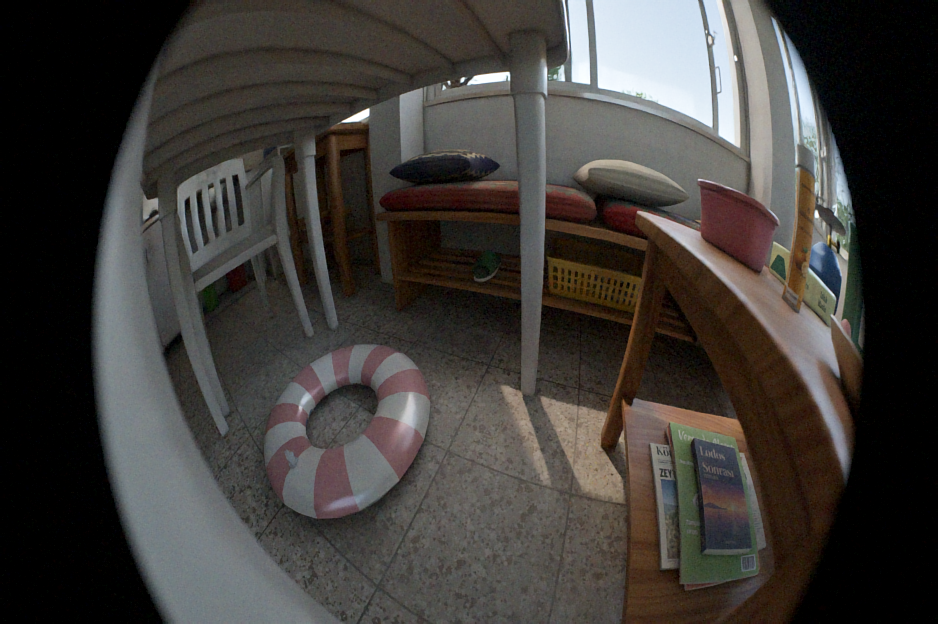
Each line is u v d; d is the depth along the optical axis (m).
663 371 0.729
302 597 0.062
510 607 0.301
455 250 1.268
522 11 0.249
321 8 0.142
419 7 0.230
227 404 0.544
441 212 0.808
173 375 0.608
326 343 0.896
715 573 0.143
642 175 0.575
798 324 0.063
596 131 0.850
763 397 0.080
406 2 0.211
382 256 1.292
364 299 1.200
